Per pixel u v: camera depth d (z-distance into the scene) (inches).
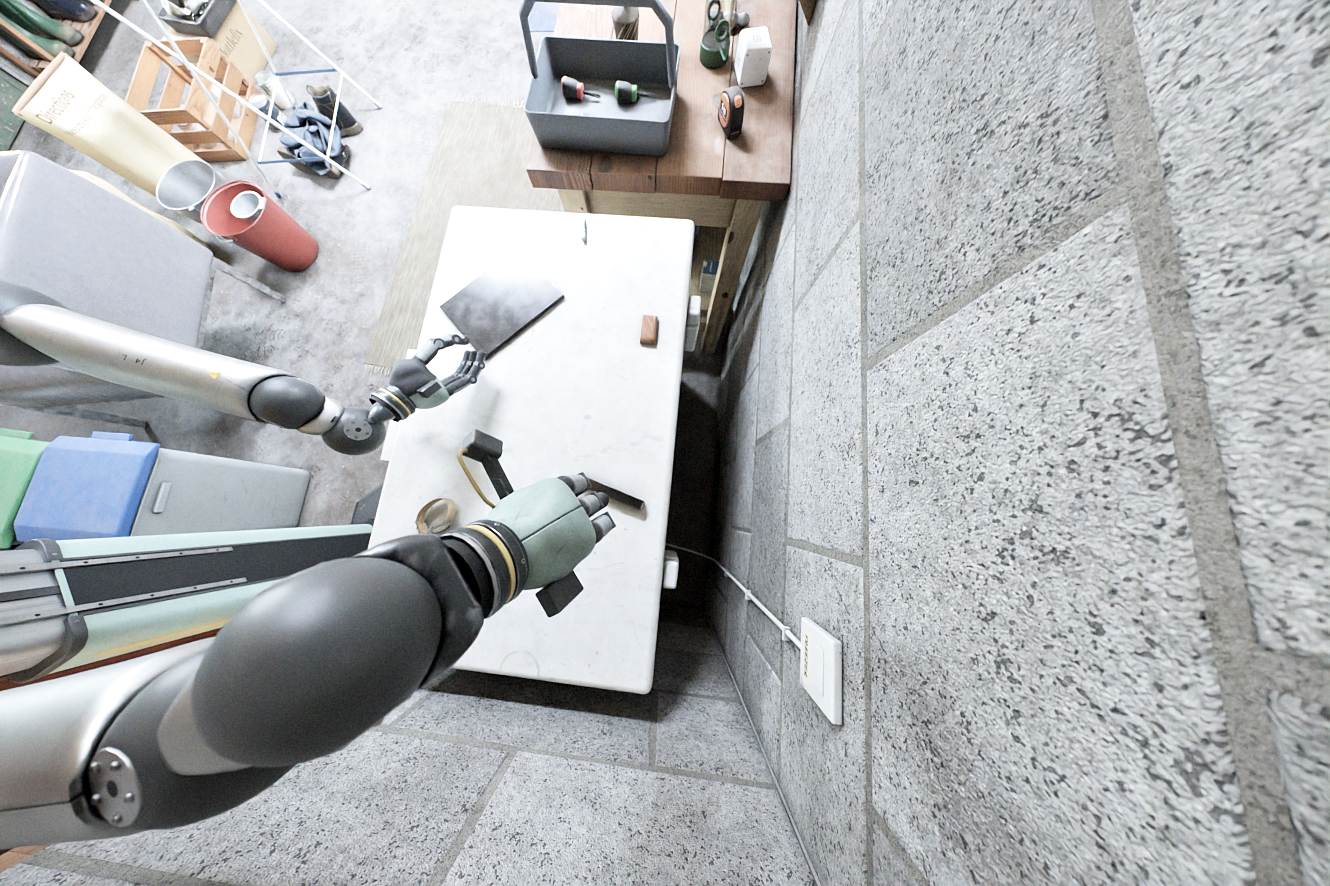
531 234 29.61
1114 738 5.93
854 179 17.59
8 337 14.30
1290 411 4.55
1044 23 8.42
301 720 4.36
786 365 25.53
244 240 60.04
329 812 15.45
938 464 10.33
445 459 26.11
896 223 13.65
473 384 27.18
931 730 9.67
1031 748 7.16
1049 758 6.83
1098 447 6.54
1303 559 4.36
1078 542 6.71
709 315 50.67
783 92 30.05
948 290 10.65
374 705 4.94
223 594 29.04
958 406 9.82
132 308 47.03
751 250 43.86
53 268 41.03
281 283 68.78
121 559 25.08
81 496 39.81
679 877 14.27
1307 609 4.30
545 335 27.76
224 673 4.26
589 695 26.86
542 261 29.07
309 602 4.82
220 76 74.68
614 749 21.25
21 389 47.18
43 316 14.55
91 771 4.93
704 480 58.42
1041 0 8.55
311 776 17.17
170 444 63.11
